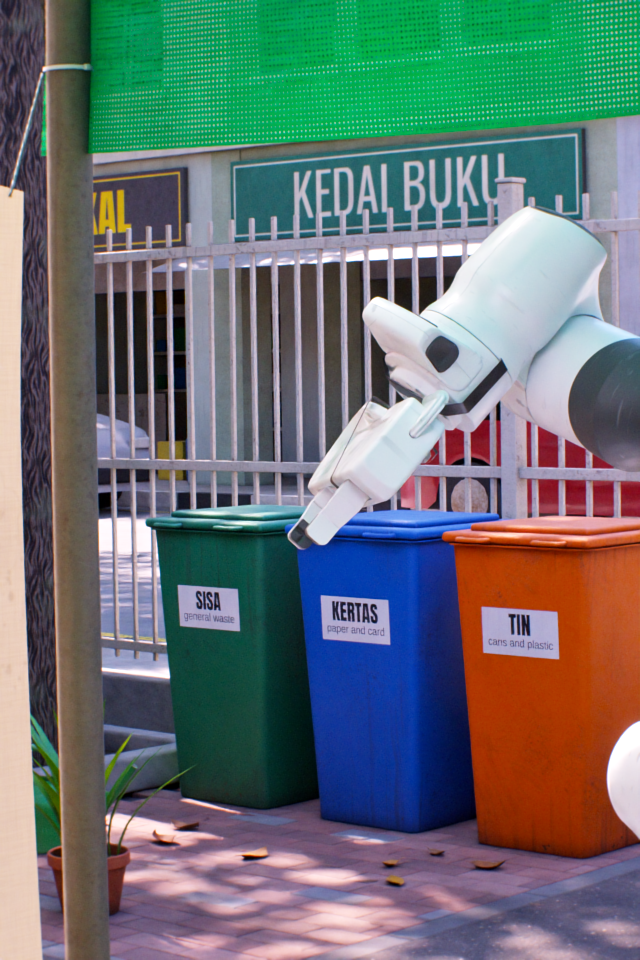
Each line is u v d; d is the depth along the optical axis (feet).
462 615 20.908
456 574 20.934
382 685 21.637
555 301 5.587
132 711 27.170
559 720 20.289
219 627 22.999
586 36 6.423
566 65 6.486
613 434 5.545
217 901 18.890
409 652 21.379
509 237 5.606
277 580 22.742
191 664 23.328
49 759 17.925
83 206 7.671
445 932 17.716
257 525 22.443
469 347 5.510
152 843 21.300
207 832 21.789
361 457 5.269
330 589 21.952
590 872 19.749
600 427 5.547
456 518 21.861
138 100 7.510
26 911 7.674
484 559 20.670
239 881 19.657
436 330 5.387
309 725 23.274
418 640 21.372
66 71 7.628
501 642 20.632
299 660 23.082
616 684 20.423
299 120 7.093
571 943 17.282
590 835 20.303
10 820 7.623
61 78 7.632
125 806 23.163
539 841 20.573
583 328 5.711
